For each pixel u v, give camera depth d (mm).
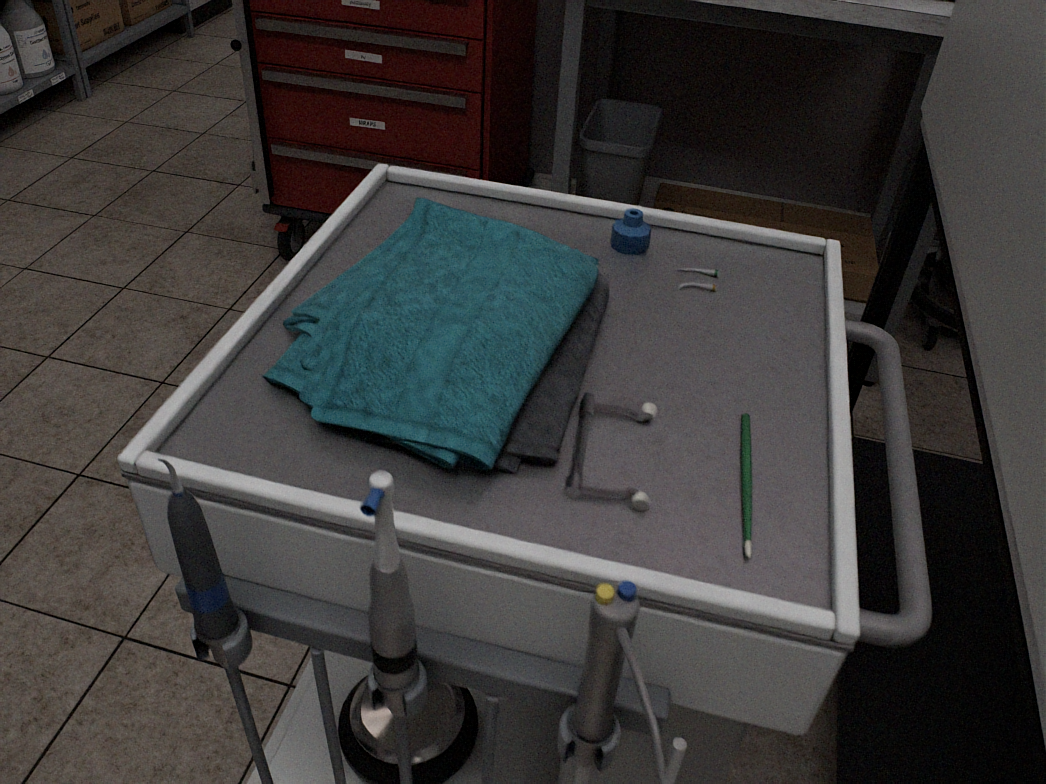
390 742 796
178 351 2088
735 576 461
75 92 3190
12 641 1457
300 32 1957
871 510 1483
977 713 1191
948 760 1135
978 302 812
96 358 2052
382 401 513
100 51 3244
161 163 2845
